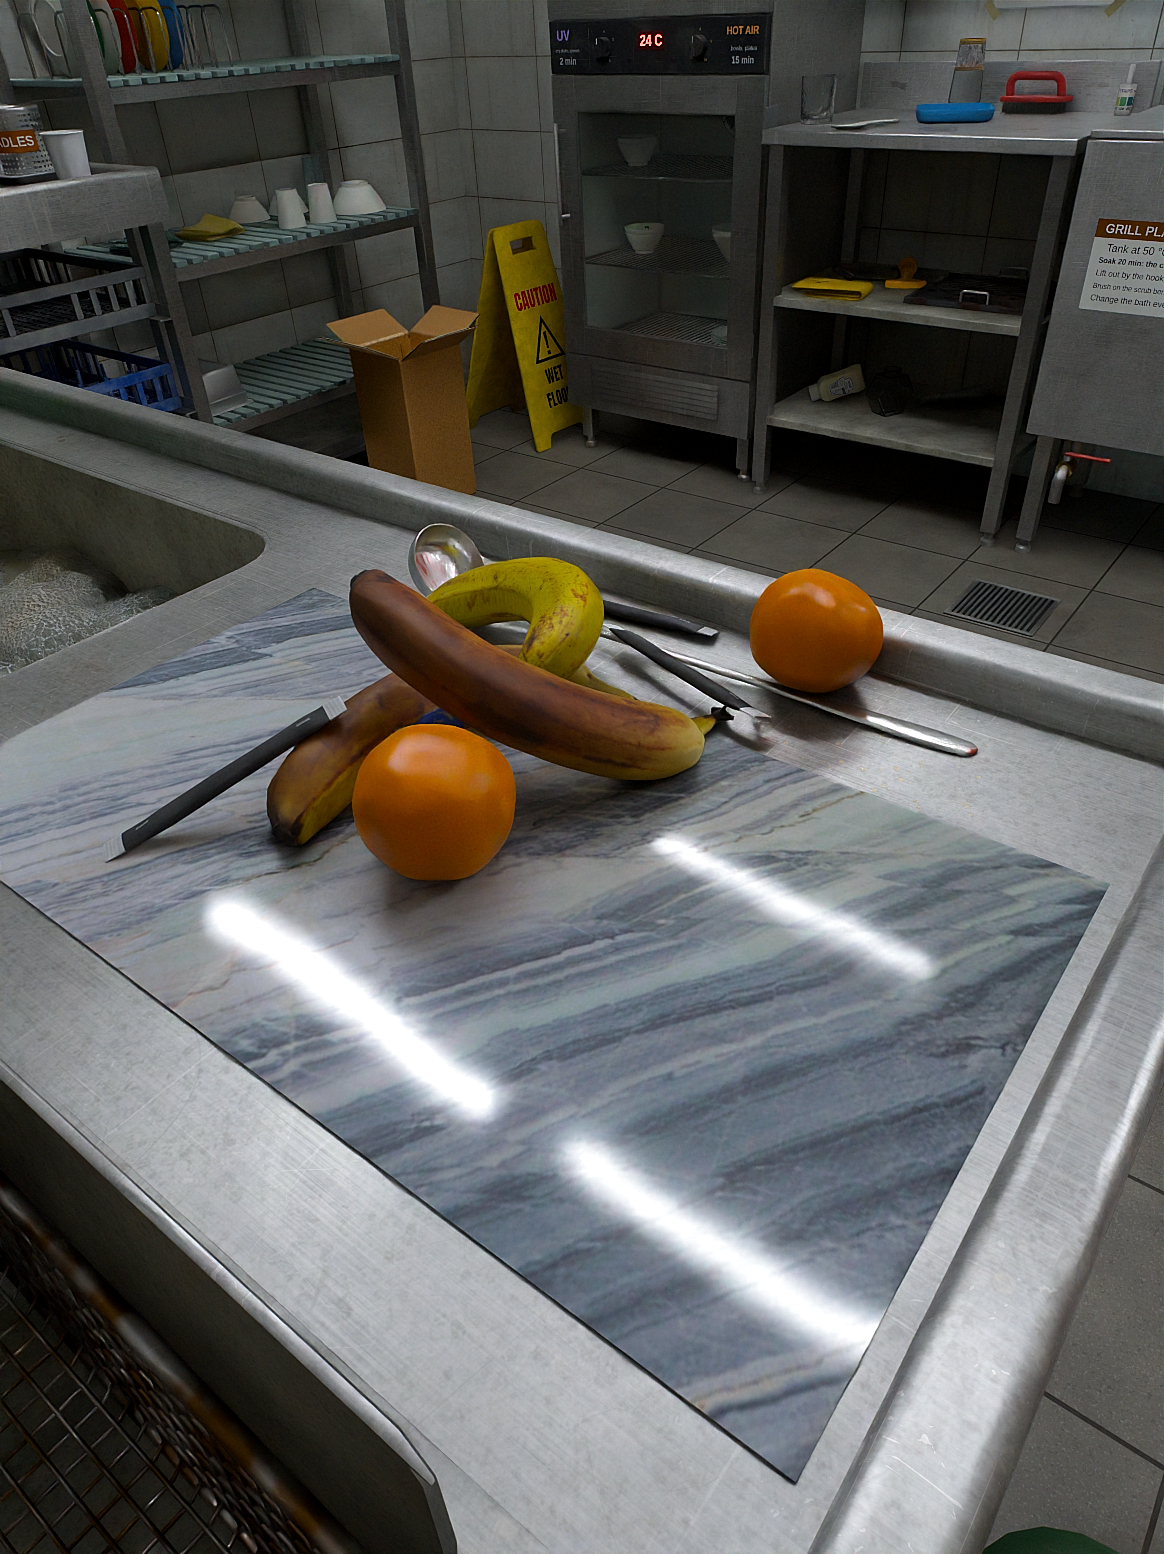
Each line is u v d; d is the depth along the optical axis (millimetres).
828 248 2889
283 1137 306
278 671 520
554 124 2718
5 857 412
